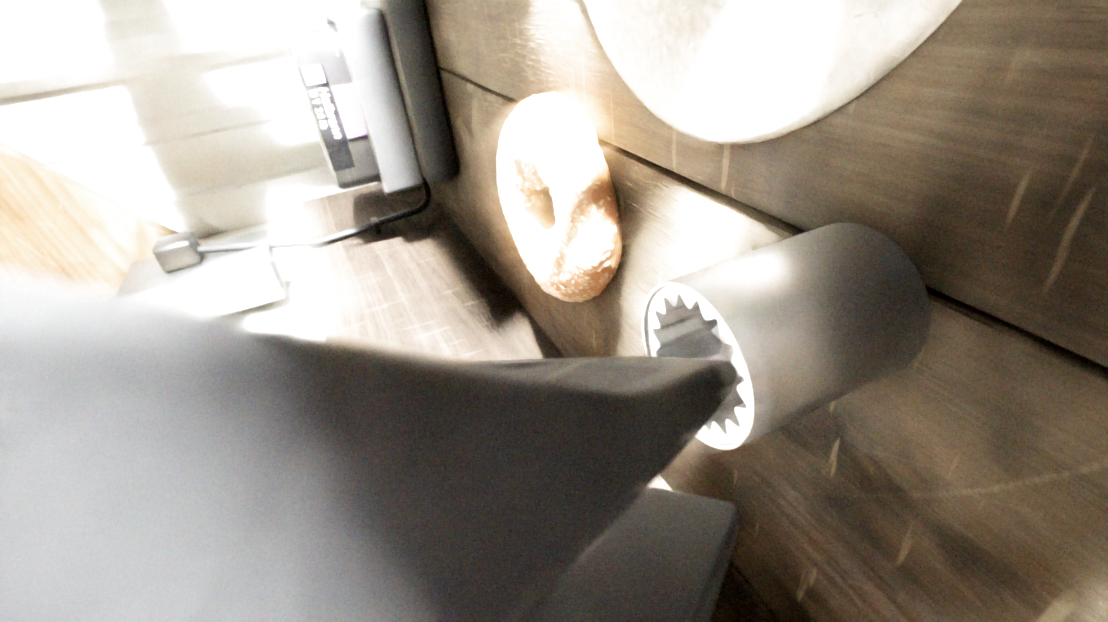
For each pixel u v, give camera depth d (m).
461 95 0.359
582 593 0.051
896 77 0.095
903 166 0.099
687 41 0.138
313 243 0.498
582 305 0.277
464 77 0.341
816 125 0.113
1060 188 0.079
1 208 0.440
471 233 0.472
